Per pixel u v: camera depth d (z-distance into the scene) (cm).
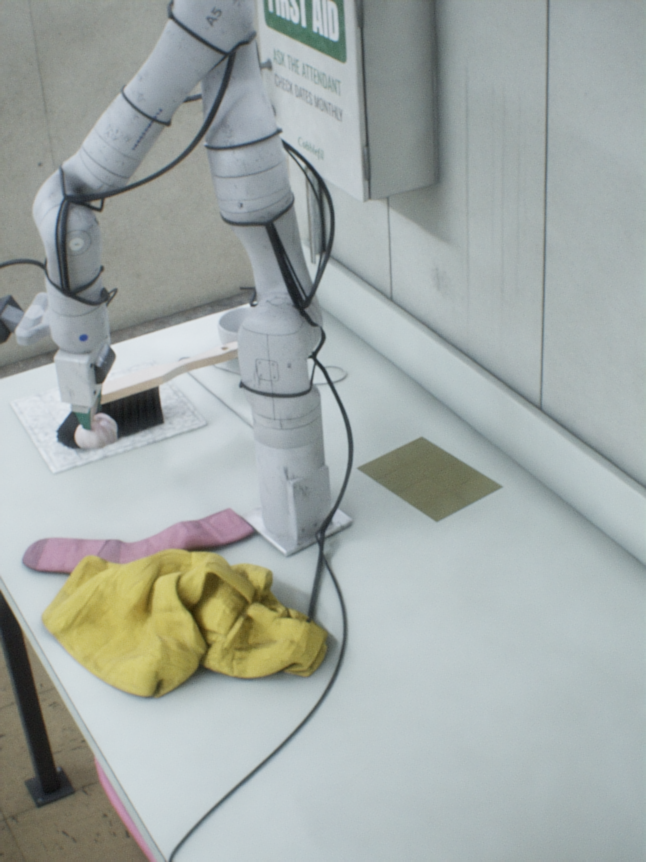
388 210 215.8
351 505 193.1
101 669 166.5
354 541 186.1
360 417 212.5
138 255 366.8
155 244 367.8
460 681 161.9
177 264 374.0
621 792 145.7
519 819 143.4
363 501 193.8
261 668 162.9
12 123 331.8
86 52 333.3
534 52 168.3
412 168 195.4
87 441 185.5
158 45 151.6
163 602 165.4
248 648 165.4
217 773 151.5
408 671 163.9
